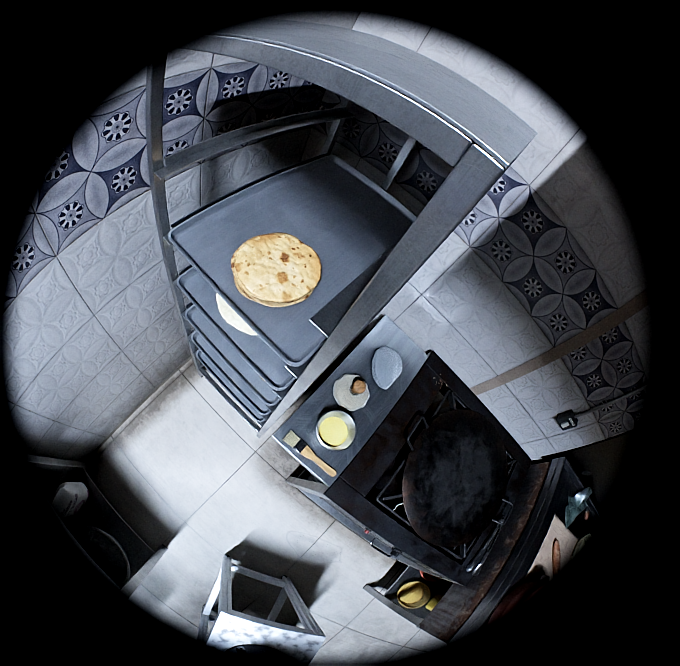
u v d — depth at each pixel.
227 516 1.328
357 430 0.947
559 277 0.652
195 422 1.483
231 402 1.426
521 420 1.091
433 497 0.885
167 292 0.984
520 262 0.726
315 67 0.144
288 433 0.876
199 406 1.525
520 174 0.557
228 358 0.901
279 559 1.299
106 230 0.535
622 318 0.530
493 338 0.969
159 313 1.032
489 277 0.837
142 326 0.983
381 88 0.135
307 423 0.910
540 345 0.832
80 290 0.575
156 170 0.412
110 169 0.414
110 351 0.883
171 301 1.051
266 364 0.735
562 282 0.652
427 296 1.069
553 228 0.582
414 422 1.017
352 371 1.024
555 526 0.828
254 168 0.845
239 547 1.268
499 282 0.821
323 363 0.434
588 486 0.934
